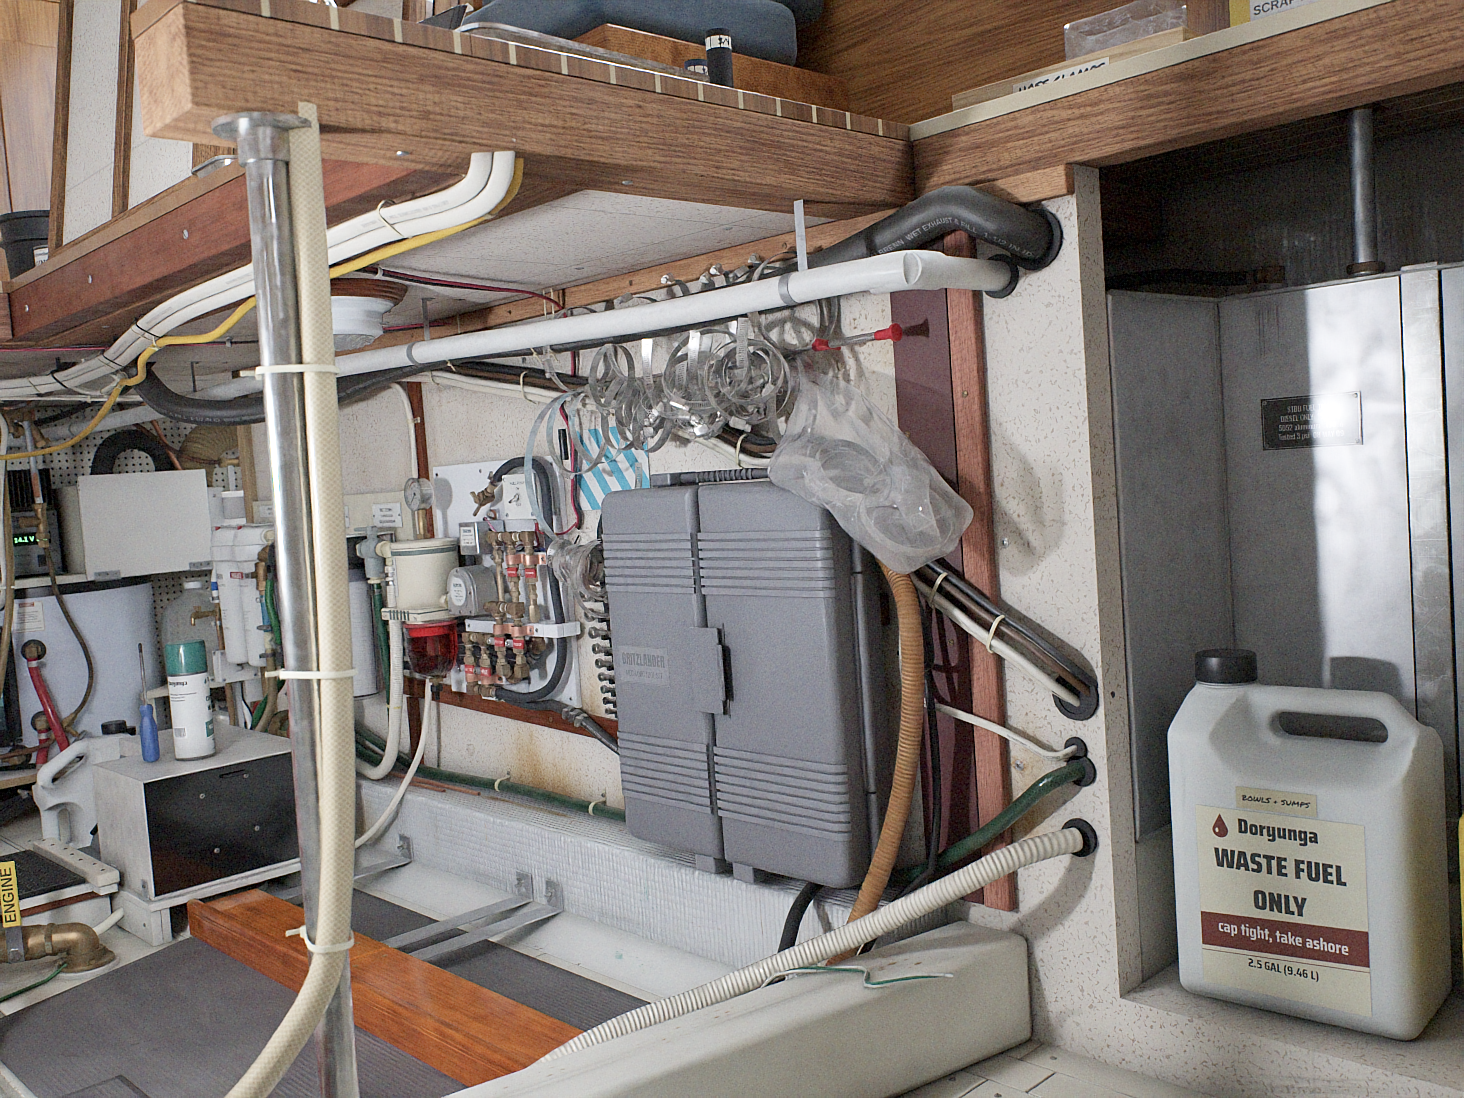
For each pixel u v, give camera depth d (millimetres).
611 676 1997
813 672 1522
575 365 2005
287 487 1008
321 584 1013
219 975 1904
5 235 2449
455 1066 1508
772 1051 1303
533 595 2079
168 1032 1712
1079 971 1461
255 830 2180
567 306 1992
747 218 1540
